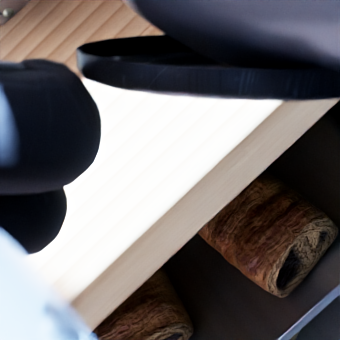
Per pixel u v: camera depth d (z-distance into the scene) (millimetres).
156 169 234
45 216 91
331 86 69
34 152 71
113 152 246
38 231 91
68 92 74
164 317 500
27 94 71
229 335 515
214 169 230
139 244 234
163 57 106
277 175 548
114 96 256
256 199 490
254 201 489
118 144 246
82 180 247
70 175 76
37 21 293
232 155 230
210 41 70
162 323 498
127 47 102
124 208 234
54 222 93
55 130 72
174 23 70
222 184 238
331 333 660
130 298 513
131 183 237
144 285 517
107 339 507
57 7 290
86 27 277
